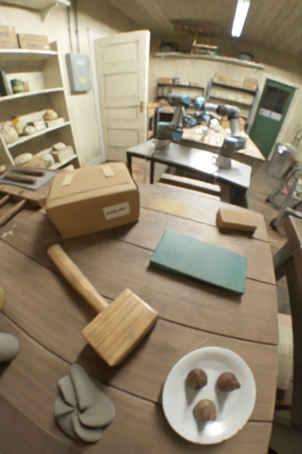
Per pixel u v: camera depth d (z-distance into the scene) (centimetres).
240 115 275.7
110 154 261.5
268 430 11.1
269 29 113.1
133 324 19.1
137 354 20.2
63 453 8.1
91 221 33.5
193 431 11.7
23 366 16.1
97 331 18.2
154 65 274.0
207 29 165.0
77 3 72.6
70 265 26.9
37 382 15.1
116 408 14.5
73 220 31.6
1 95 73.1
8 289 24.5
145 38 114.5
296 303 33.9
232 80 238.6
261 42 160.7
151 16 138.9
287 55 166.3
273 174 273.2
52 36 81.1
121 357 16.6
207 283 27.7
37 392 14.0
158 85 302.0
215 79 247.6
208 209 44.5
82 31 102.4
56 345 19.6
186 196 48.3
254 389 14.5
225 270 29.0
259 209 192.4
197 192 50.4
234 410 13.5
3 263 28.3
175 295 27.3
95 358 19.2
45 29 70.8
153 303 26.1
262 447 9.5
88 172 36.5
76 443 10.2
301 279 30.4
